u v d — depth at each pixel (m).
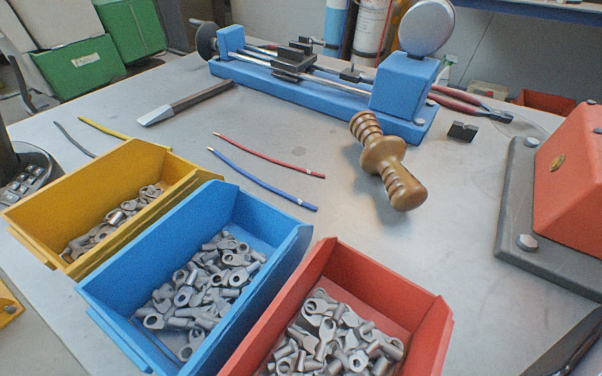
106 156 0.274
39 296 0.247
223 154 0.393
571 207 0.248
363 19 1.897
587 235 0.255
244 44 0.566
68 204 0.261
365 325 0.220
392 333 0.227
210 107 0.484
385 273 0.232
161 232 0.221
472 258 0.282
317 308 0.228
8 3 1.474
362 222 0.312
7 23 1.492
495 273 0.271
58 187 0.247
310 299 0.233
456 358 0.219
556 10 1.110
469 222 0.315
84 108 0.474
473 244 0.294
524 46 1.750
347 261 0.248
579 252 0.271
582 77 1.690
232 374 0.154
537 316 0.243
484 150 0.410
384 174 0.319
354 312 0.232
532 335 0.232
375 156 0.327
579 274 0.255
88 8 1.724
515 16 1.688
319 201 0.333
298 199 0.327
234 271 0.253
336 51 2.177
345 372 0.201
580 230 0.256
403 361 0.212
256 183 0.353
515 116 0.480
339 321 0.225
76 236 0.281
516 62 1.821
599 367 0.164
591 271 0.257
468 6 1.252
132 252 0.203
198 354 0.153
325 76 0.512
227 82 0.519
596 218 0.242
